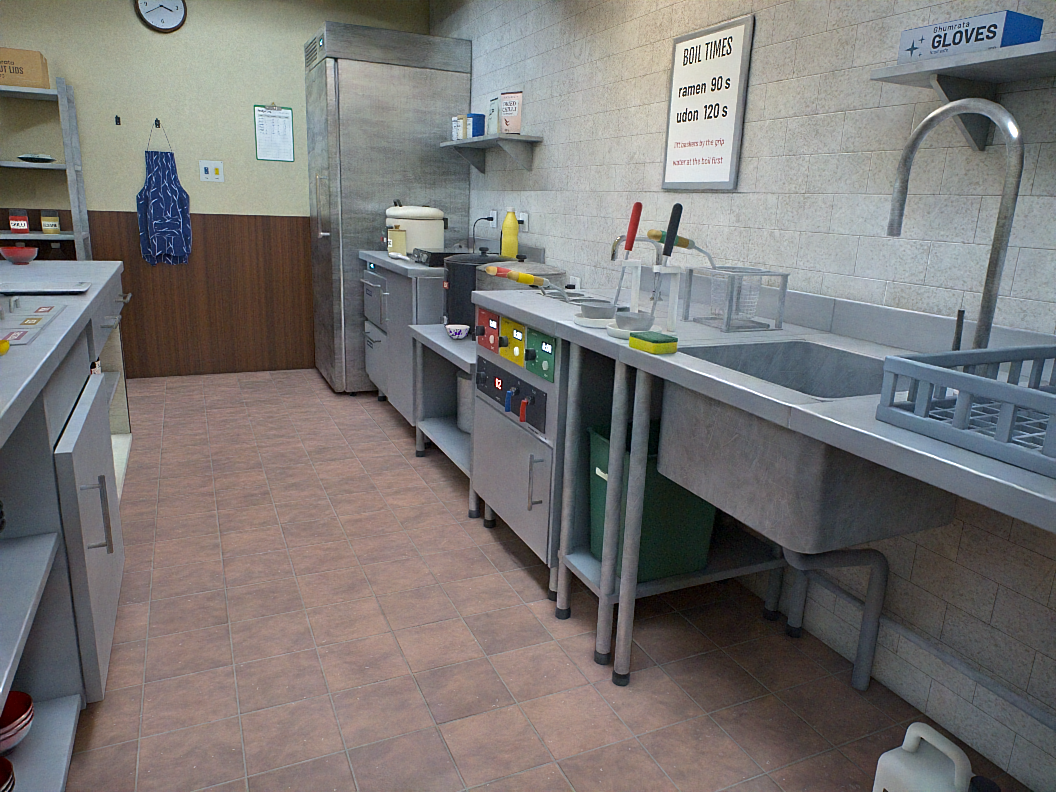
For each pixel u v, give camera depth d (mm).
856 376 1655
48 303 1867
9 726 1292
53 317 1678
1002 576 1561
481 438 2539
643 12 2591
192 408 3951
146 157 4234
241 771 1500
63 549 1424
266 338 4785
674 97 2437
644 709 1735
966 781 1227
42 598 1429
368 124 3950
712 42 2247
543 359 2043
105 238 4271
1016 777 1565
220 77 4315
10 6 3837
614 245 2299
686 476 1569
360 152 3968
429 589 2226
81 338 1861
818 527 1285
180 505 2741
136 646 1893
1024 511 856
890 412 1088
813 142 1940
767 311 2112
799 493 1280
